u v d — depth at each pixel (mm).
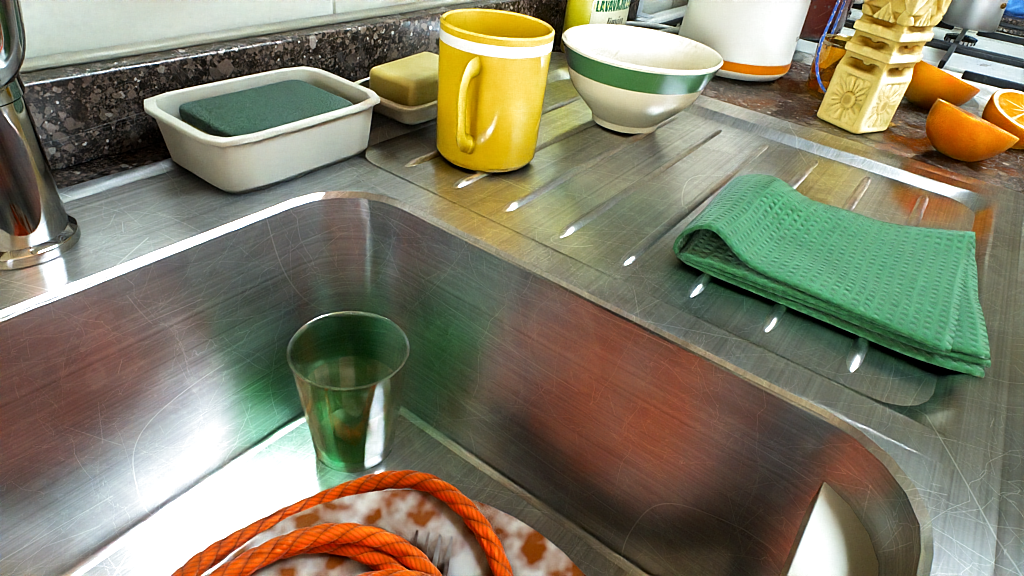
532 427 403
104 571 357
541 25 447
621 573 391
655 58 592
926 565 227
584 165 485
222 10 454
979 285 393
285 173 396
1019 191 537
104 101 391
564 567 367
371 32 538
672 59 584
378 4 566
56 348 302
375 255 424
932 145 610
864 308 341
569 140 529
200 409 387
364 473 430
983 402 301
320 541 349
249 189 382
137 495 373
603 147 525
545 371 377
